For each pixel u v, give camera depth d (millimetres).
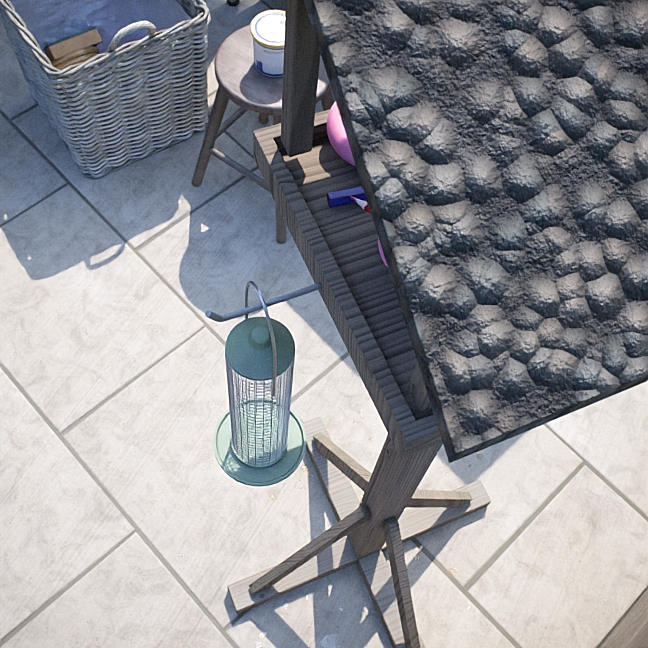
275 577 1736
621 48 396
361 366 663
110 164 2332
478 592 1877
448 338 375
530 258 385
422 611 1848
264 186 2169
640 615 1754
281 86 1956
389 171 366
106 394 2037
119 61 2007
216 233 2282
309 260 706
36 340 2091
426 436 618
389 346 669
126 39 2497
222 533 1897
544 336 387
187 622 1802
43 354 2075
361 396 2084
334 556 1851
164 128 2323
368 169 364
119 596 1817
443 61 372
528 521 1964
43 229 2248
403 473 1296
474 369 378
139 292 2177
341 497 1916
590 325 394
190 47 2121
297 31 602
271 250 2268
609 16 394
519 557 1921
